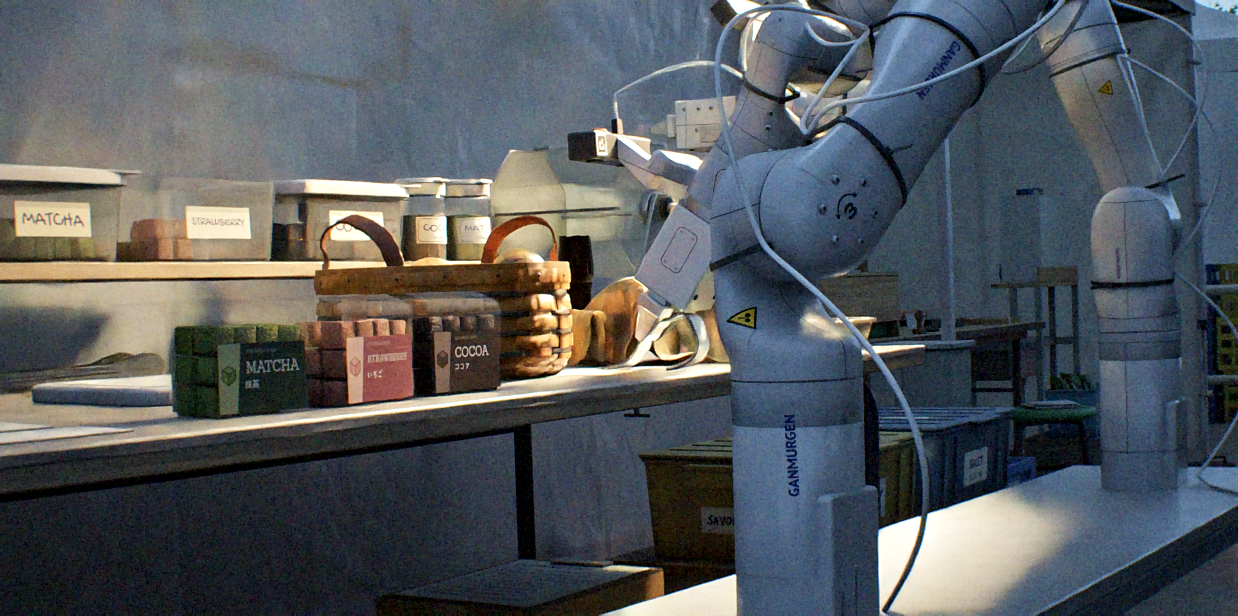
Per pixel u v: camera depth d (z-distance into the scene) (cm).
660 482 231.3
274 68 205.7
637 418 278.0
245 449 103.5
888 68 116.7
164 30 189.8
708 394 154.1
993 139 733.2
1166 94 690.2
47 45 172.7
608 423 269.2
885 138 114.0
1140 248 175.3
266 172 203.4
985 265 735.7
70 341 175.9
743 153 153.6
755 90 152.5
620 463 272.2
